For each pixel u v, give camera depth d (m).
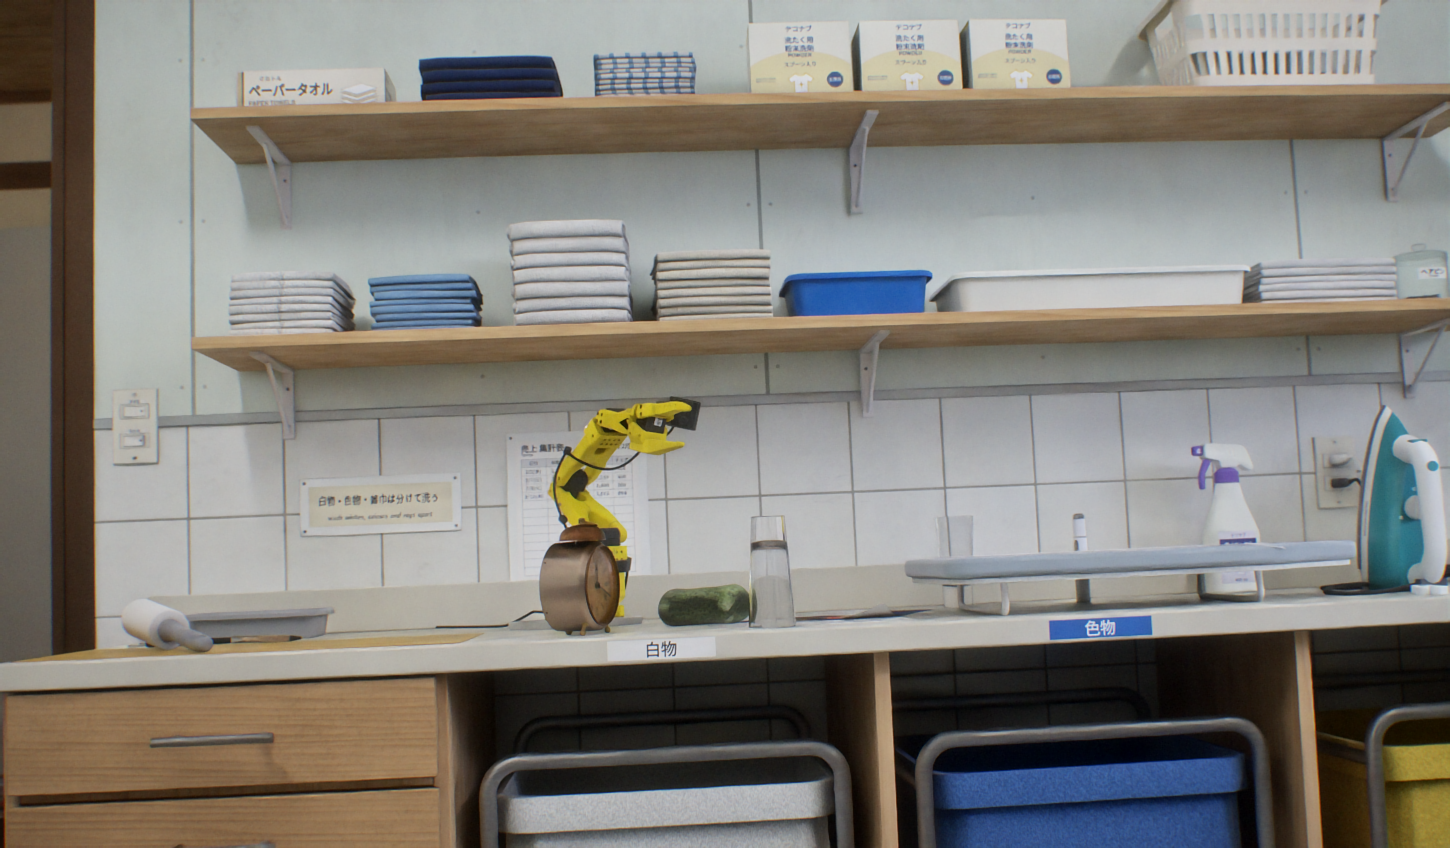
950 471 2.544
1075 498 2.554
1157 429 2.574
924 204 2.582
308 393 2.485
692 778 2.391
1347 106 2.440
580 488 2.304
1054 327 2.385
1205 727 1.980
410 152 2.490
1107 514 2.555
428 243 2.520
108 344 2.471
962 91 2.335
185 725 1.852
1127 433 2.570
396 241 2.517
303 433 2.479
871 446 2.539
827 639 1.905
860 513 2.528
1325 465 2.580
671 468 2.514
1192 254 2.606
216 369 2.479
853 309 2.347
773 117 2.384
